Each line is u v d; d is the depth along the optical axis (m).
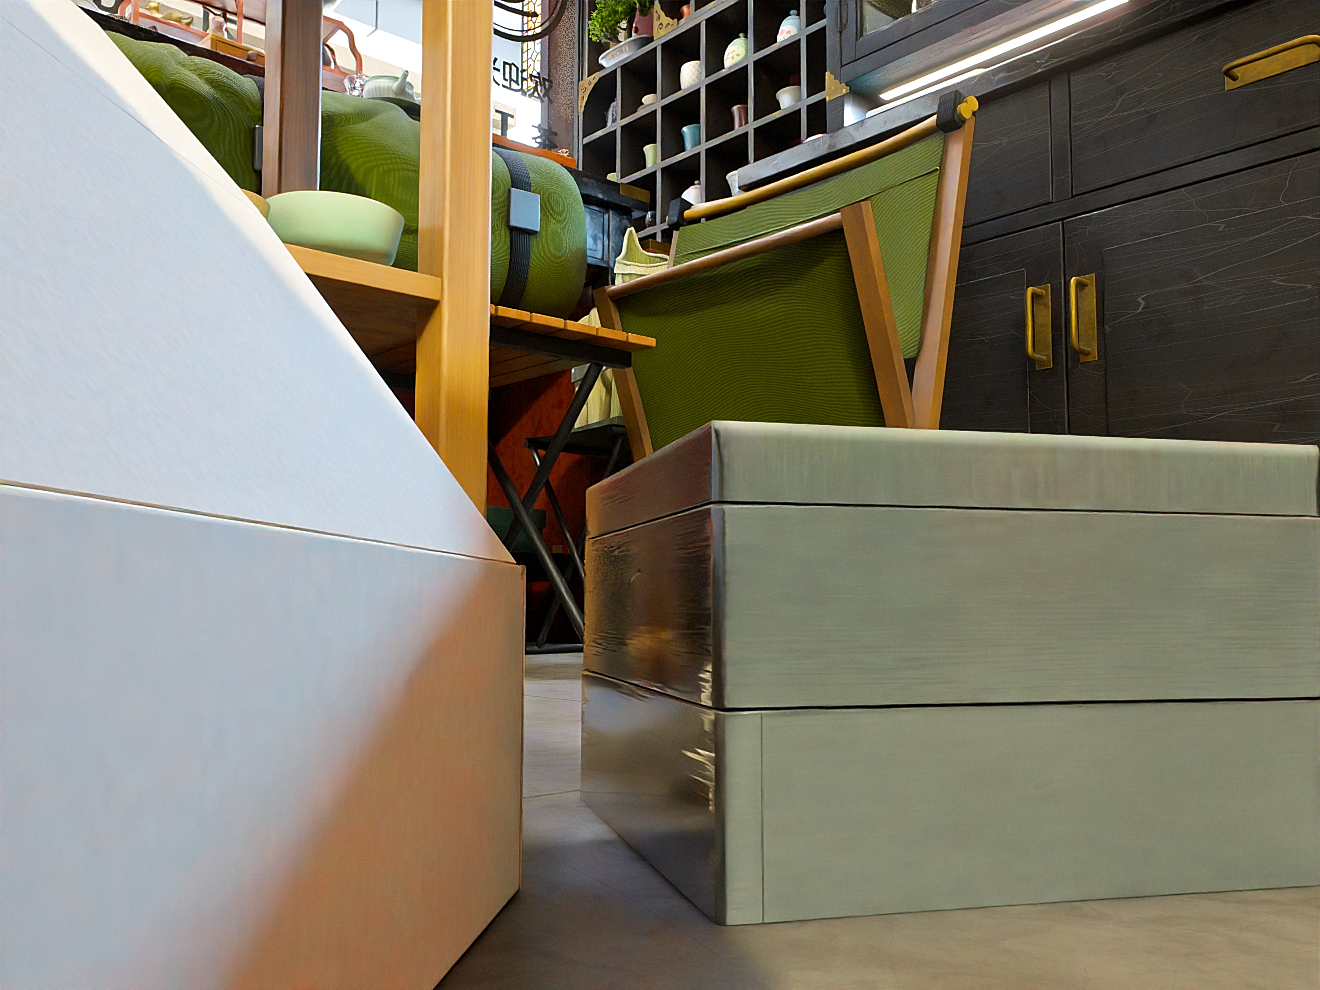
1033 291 1.419
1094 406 1.379
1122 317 1.357
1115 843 0.322
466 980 0.250
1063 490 0.329
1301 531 0.348
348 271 0.719
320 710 0.180
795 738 0.300
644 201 2.148
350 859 0.192
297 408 0.222
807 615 0.305
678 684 0.331
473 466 0.766
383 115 1.350
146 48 1.189
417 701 0.230
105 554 0.121
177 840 0.136
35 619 0.110
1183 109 1.323
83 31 0.314
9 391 0.120
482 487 0.770
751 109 2.399
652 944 0.276
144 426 0.146
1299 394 1.208
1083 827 0.320
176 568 0.136
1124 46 1.378
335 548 0.186
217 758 0.146
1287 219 1.228
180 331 0.188
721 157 2.535
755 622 0.301
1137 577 0.332
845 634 0.307
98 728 0.120
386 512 0.229
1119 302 1.361
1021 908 0.310
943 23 1.827
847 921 0.297
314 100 1.006
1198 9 1.302
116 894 0.124
